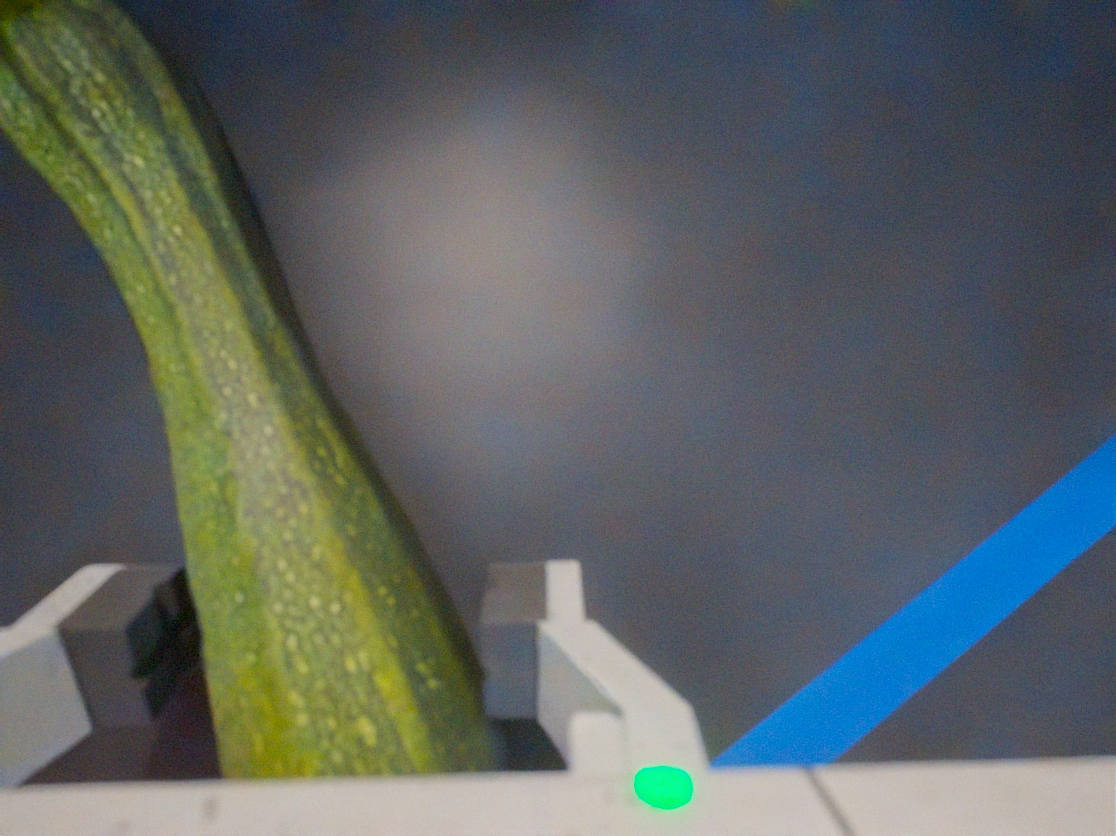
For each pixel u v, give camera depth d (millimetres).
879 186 133
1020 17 140
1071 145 136
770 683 119
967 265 132
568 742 83
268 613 82
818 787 52
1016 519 124
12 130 97
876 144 135
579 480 123
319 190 129
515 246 129
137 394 122
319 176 129
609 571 120
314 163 130
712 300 129
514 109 133
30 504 118
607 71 135
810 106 135
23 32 93
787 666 119
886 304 130
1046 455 127
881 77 137
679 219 131
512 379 125
